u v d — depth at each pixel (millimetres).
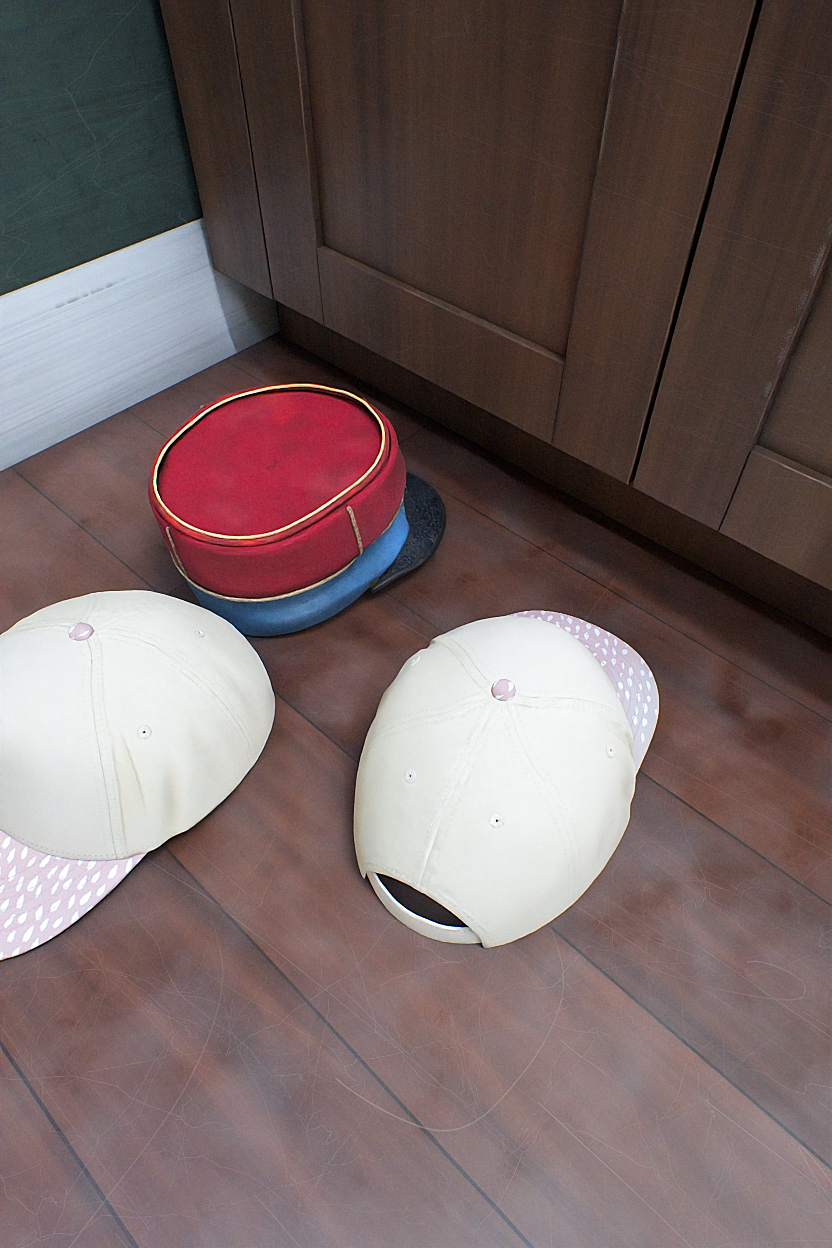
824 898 487
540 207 509
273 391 628
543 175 495
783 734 562
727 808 525
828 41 354
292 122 605
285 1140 406
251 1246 379
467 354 617
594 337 527
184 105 681
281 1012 445
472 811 421
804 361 449
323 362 868
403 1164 400
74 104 643
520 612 623
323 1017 443
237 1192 392
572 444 594
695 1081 424
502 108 488
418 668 473
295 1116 413
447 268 592
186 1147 404
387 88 538
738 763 547
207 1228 384
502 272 559
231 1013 444
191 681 477
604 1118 413
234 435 598
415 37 502
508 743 423
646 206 452
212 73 635
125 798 459
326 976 457
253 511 552
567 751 429
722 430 500
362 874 491
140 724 451
